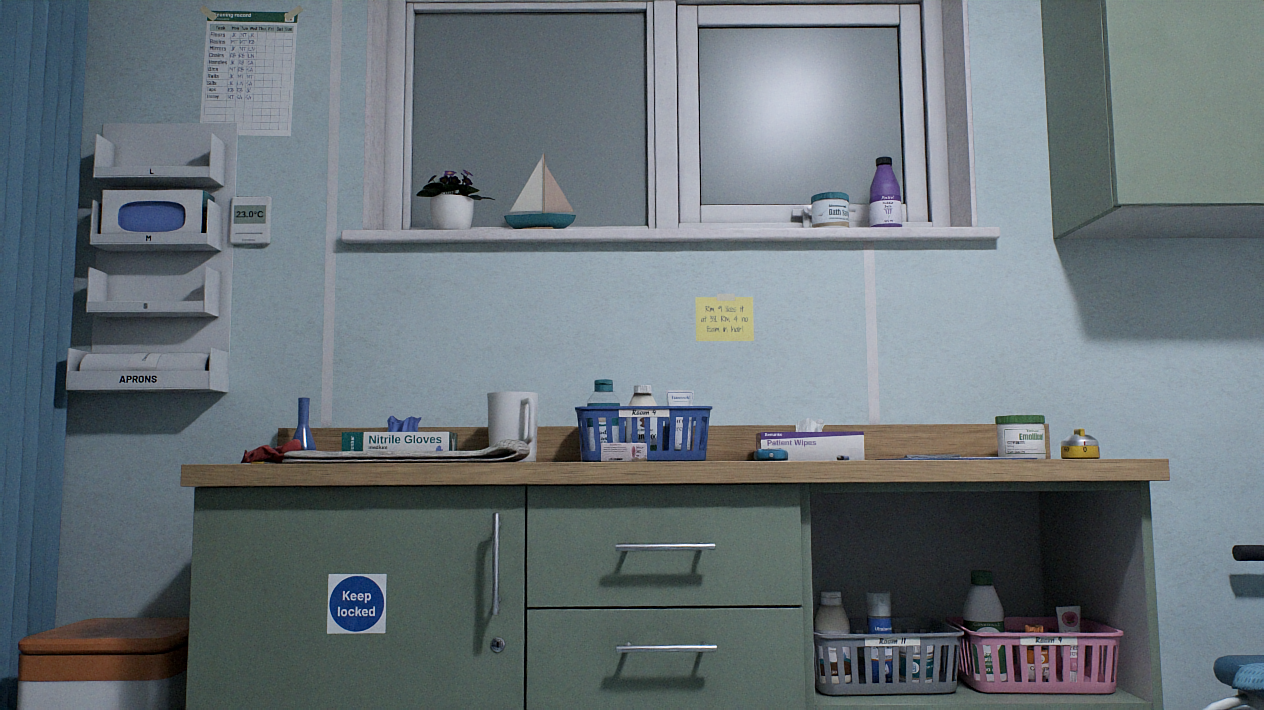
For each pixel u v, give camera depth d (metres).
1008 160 2.315
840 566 2.199
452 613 1.736
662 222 2.451
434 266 2.285
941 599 2.192
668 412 1.998
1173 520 2.228
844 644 1.803
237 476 1.731
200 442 2.241
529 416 2.025
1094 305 2.279
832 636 1.799
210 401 2.251
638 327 2.271
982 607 1.907
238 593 1.739
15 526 2.011
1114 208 2.024
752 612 1.737
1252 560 2.146
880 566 2.199
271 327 2.269
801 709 1.720
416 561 1.745
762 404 2.253
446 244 2.291
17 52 2.057
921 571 2.198
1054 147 2.285
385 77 2.477
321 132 2.319
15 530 2.010
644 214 2.485
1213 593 2.211
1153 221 2.135
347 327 2.270
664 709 1.719
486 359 2.263
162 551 2.215
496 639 1.729
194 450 2.239
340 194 2.303
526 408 2.070
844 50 2.537
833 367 2.263
